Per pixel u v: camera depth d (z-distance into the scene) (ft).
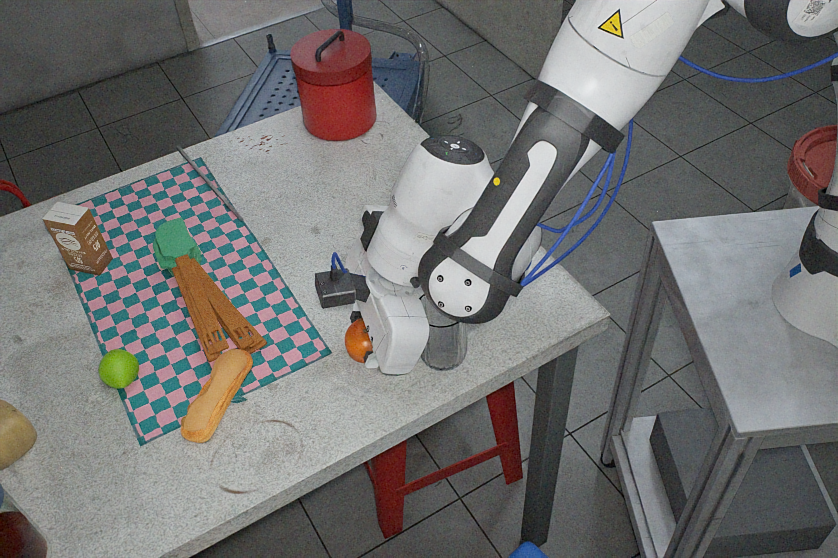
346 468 3.287
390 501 5.255
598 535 5.479
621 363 5.021
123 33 9.320
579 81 2.387
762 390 3.436
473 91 9.055
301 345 3.611
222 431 3.328
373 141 4.597
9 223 4.256
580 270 7.139
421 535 5.533
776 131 8.341
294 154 4.547
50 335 3.720
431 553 5.444
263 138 4.655
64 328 3.745
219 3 10.658
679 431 5.060
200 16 10.448
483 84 9.139
